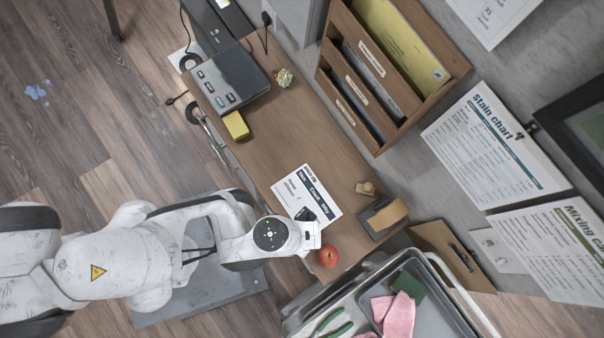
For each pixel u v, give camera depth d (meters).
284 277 2.024
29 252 0.592
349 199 1.267
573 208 0.605
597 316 2.069
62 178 2.073
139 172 2.102
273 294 2.002
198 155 2.141
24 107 2.146
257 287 1.992
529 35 0.520
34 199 2.042
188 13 1.503
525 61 0.548
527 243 0.760
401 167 1.094
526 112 0.598
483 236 0.914
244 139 1.292
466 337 1.205
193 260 0.837
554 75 0.522
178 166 2.121
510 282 0.943
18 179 2.060
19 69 2.192
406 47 0.731
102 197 2.063
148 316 1.224
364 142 1.045
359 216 1.236
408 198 1.178
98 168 2.095
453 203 0.957
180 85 2.225
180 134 2.161
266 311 1.982
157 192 2.084
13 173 2.065
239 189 0.892
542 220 0.683
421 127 0.881
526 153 0.622
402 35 0.723
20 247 0.587
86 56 2.231
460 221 0.980
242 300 1.988
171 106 2.194
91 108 2.166
